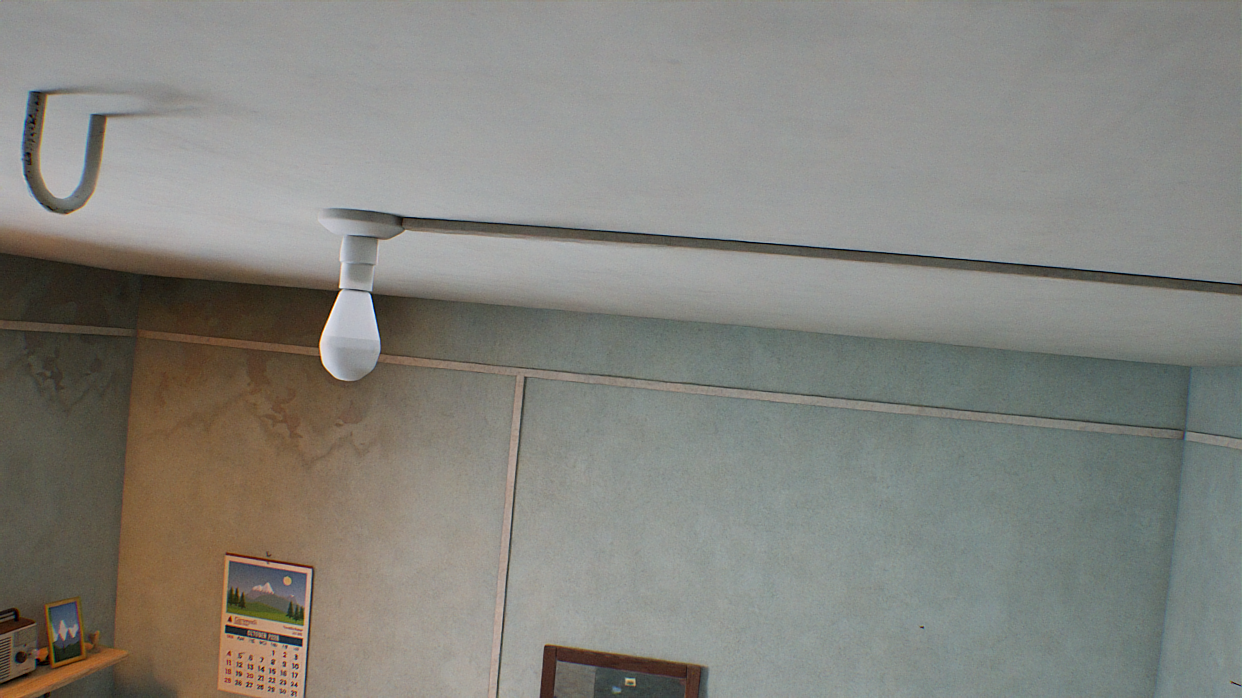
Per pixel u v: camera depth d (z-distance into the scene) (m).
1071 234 0.706
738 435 2.828
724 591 2.821
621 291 1.830
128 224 1.351
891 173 0.567
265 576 3.037
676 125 0.505
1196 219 0.595
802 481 2.795
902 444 2.753
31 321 2.654
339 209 0.972
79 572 2.937
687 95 0.445
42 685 2.491
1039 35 0.320
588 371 2.902
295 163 0.725
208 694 3.074
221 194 0.940
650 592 2.855
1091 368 2.675
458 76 0.448
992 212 0.655
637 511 2.868
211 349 3.100
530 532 2.917
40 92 0.540
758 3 0.322
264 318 3.073
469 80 0.453
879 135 0.481
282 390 3.056
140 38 0.420
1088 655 2.652
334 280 2.402
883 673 2.743
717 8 0.331
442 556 2.958
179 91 0.518
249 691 3.039
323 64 0.445
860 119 0.455
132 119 0.603
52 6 0.380
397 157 0.667
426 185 0.779
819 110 0.447
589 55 0.398
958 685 2.708
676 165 0.608
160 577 3.111
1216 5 0.274
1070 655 2.660
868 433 2.769
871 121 0.457
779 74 0.399
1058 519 2.678
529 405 2.928
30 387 2.673
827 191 0.644
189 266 2.359
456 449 2.960
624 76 0.424
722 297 1.735
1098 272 0.886
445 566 2.956
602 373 2.895
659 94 0.448
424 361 2.974
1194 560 2.476
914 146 0.496
